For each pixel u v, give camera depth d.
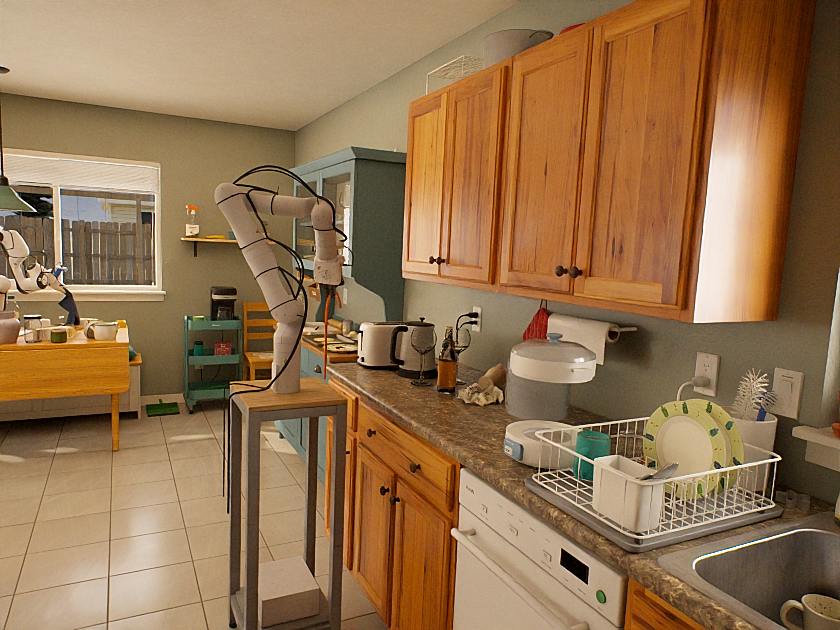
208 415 4.879
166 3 2.553
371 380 2.373
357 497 2.308
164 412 4.894
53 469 3.644
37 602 2.342
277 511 3.207
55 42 3.156
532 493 1.336
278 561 2.243
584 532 1.174
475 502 1.563
